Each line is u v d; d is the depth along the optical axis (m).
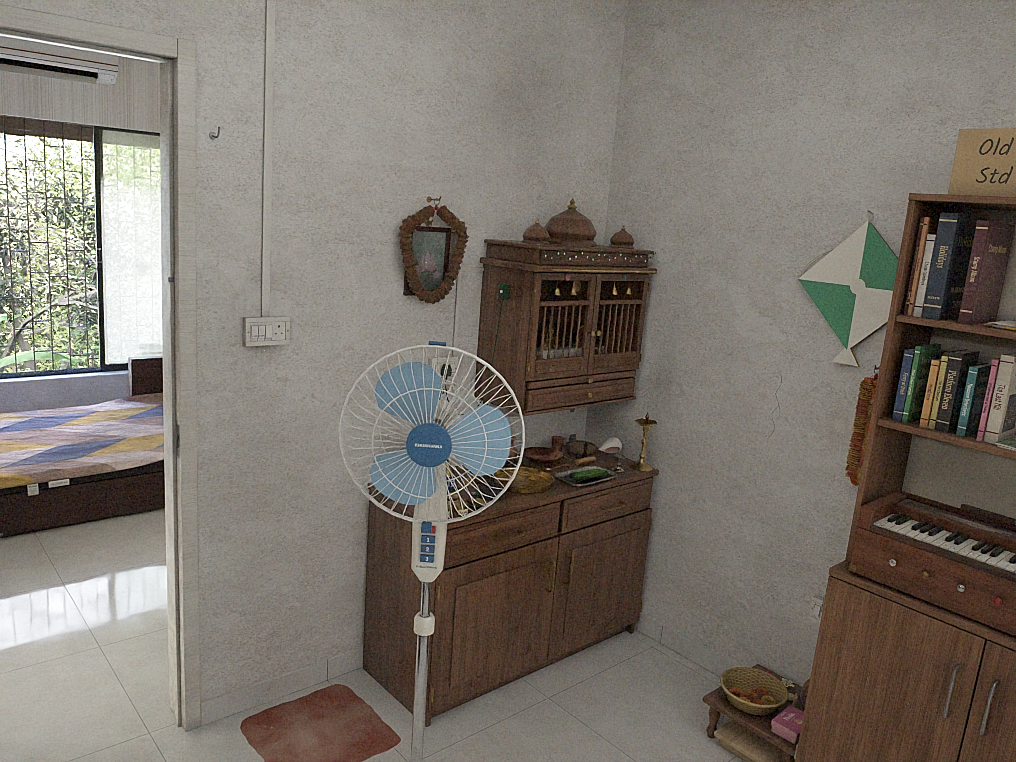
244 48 2.164
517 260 2.759
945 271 2.052
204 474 2.343
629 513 3.095
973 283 2.001
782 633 2.804
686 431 3.058
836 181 2.526
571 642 2.987
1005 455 1.953
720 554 2.981
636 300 3.062
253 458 2.440
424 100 2.582
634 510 3.084
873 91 2.413
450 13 2.579
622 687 2.897
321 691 2.728
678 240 3.015
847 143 2.488
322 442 2.594
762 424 2.802
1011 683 1.887
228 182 2.212
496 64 2.745
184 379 2.231
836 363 2.575
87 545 3.677
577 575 2.917
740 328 2.839
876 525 2.142
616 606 3.128
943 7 2.241
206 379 2.287
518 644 2.774
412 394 1.781
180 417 2.246
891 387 2.214
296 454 2.538
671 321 3.071
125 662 2.797
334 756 2.410
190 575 2.364
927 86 2.293
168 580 2.460
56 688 2.617
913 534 2.082
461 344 2.903
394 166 2.559
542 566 2.773
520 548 2.685
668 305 3.076
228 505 2.416
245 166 2.235
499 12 2.708
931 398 2.108
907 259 2.108
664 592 3.204
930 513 2.168
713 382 2.945
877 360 2.471
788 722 2.451
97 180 5.359
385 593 2.714
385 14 2.425
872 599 2.138
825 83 2.526
